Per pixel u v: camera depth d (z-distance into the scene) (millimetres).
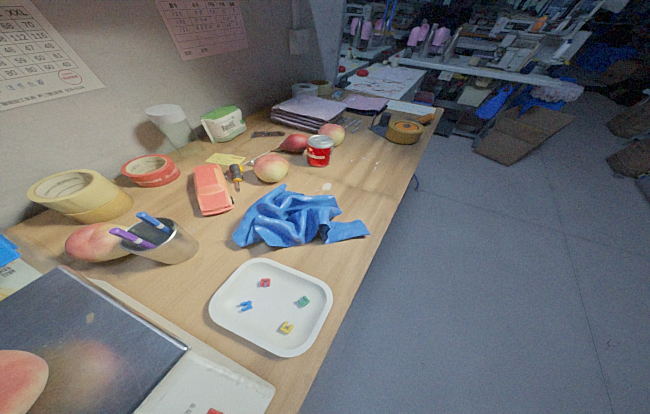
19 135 365
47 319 223
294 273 343
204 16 512
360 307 989
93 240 318
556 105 2183
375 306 995
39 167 405
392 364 844
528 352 896
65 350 206
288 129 717
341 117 772
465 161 1900
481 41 2560
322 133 606
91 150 459
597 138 2360
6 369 160
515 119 1963
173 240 310
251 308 312
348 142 677
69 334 215
